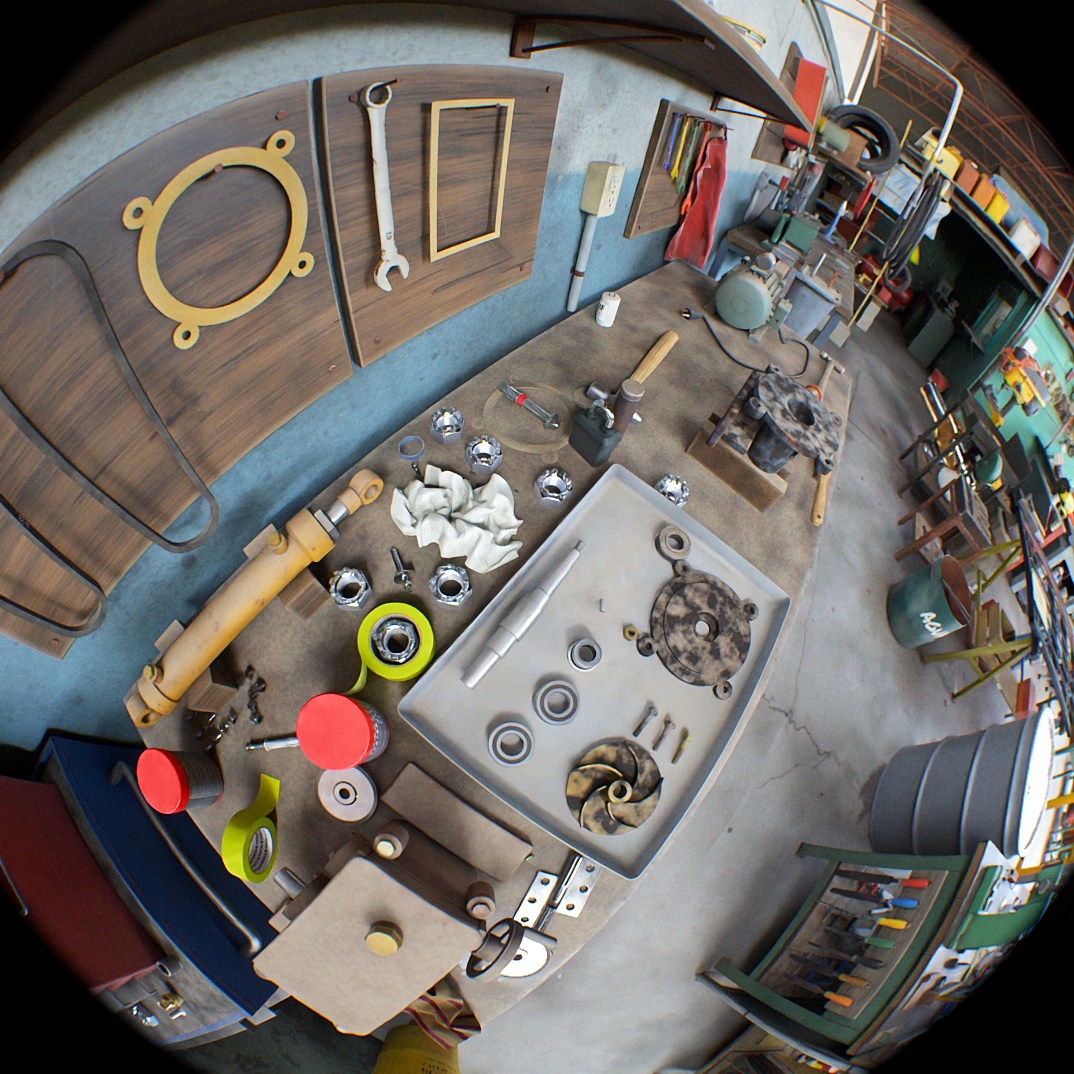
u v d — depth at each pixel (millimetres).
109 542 260
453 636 467
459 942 186
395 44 171
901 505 1933
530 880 336
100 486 227
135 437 245
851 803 1069
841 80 961
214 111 113
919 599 1315
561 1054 491
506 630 448
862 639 1451
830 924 604
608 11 143
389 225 322
